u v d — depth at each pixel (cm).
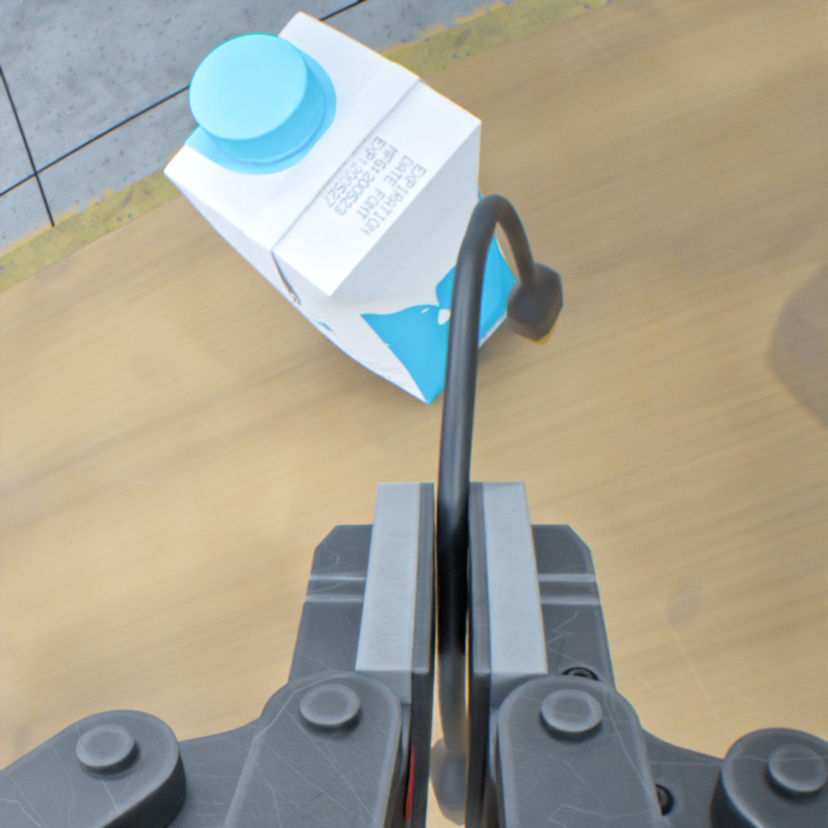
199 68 20.4
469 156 19.5
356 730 7.8
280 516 35.5
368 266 20.8
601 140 28.6
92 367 39.1
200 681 37.4
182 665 37.7
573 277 29.6
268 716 8.2
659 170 27.7
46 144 129.4
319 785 7.4
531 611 8.6
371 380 33.5
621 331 29.0
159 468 37.9
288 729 8.0
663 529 28.8
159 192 121.1
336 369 34.1
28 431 40.8
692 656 28.5
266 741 7.9
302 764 7.6
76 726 8.6
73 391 39.6
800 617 26.6
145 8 120.4
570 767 6.9
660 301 28.2
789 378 26.2
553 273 18.4
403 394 33.0
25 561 41.1
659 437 28.6
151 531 38.1
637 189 28.2
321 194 20.7
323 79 20.4
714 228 27.0
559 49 28.9
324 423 34.5
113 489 38.9
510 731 7.4
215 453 36.7
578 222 29.4
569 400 30.1
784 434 26.5
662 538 28.8
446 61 100.9
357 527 11.0
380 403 33.4
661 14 26.8
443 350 27.3
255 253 22.4
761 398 26.8
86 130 126.1
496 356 31.2
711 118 26.5
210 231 36.3
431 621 9.1
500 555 9.3
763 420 26.8
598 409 29.6
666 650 28.9
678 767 7.2
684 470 28.3
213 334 36.5
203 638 37.3
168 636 38.0
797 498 26.4
